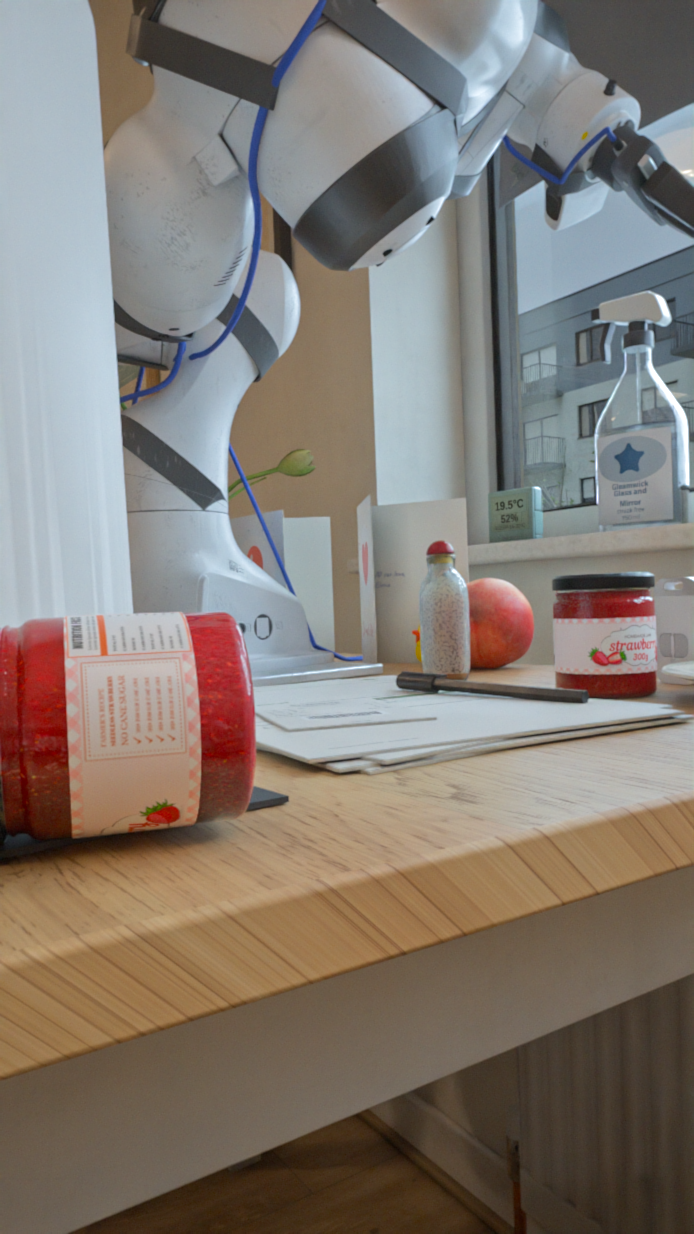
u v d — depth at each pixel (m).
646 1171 0.848
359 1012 0.296
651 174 0.781
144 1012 0.198
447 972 0.316
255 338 0.787
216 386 0.776
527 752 0.391
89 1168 0.247
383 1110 1.363
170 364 0.803
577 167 0.845
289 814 0.295
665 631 0.640
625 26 1.145
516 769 0.355
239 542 1.013
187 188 0.518
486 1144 1.187
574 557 0.990
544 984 0.342
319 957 0.223
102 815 0.246
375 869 0.234
